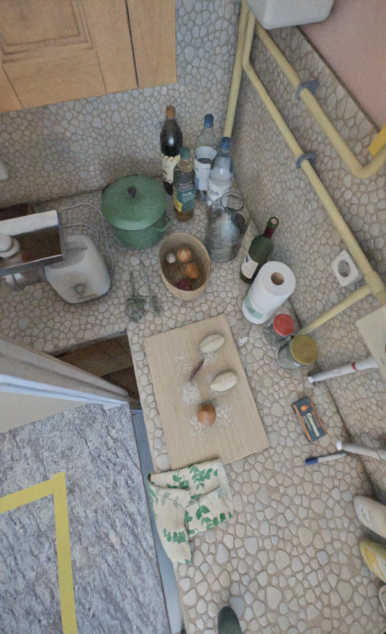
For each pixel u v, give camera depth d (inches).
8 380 11.64
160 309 36.24
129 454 33.85
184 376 32.86
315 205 27.50
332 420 31.92
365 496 28.50
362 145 20.63
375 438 27.16
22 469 33.00
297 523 28.13
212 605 25.61
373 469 28.68
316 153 25.54
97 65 19.00
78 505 31.77
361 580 26.54
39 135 34.22
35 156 36.37
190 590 25.98
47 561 29.82
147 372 33.57
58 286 31.60
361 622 25.26
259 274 29.04
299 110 26.40
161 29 18.35
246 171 41.08
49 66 18.22
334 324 29.14
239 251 40.47
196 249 38.78
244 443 30.25
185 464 29.35
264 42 26.44
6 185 38.71
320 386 33.36
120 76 20.00
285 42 26.10
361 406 28.03
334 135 21.09
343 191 23.52
